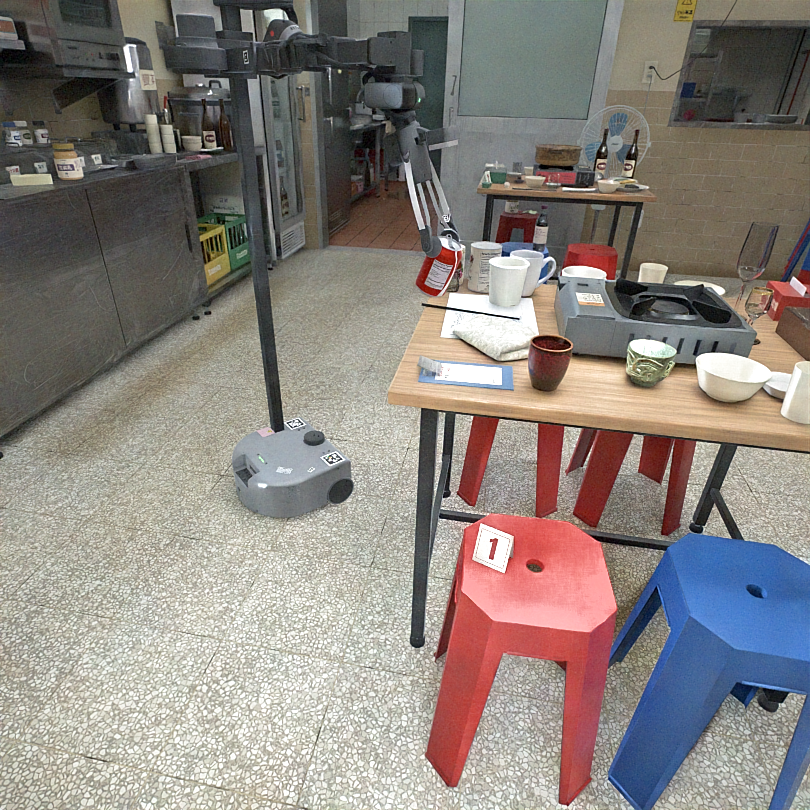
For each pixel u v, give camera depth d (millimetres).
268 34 1244
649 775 1000
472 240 4352
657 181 3930
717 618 874
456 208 4247
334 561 1573
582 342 1045
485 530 950
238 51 1186
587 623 860
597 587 924
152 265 2679
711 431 859
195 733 1144
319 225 4552
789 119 3806
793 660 816
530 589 917
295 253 4528
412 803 1039
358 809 1028
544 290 1434
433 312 1273
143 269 2614
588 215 4128
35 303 2000
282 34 1221
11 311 1904
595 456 1658
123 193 2419
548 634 859
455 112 3908
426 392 932
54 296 2082
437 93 7792
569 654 872
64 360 2167
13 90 2382
